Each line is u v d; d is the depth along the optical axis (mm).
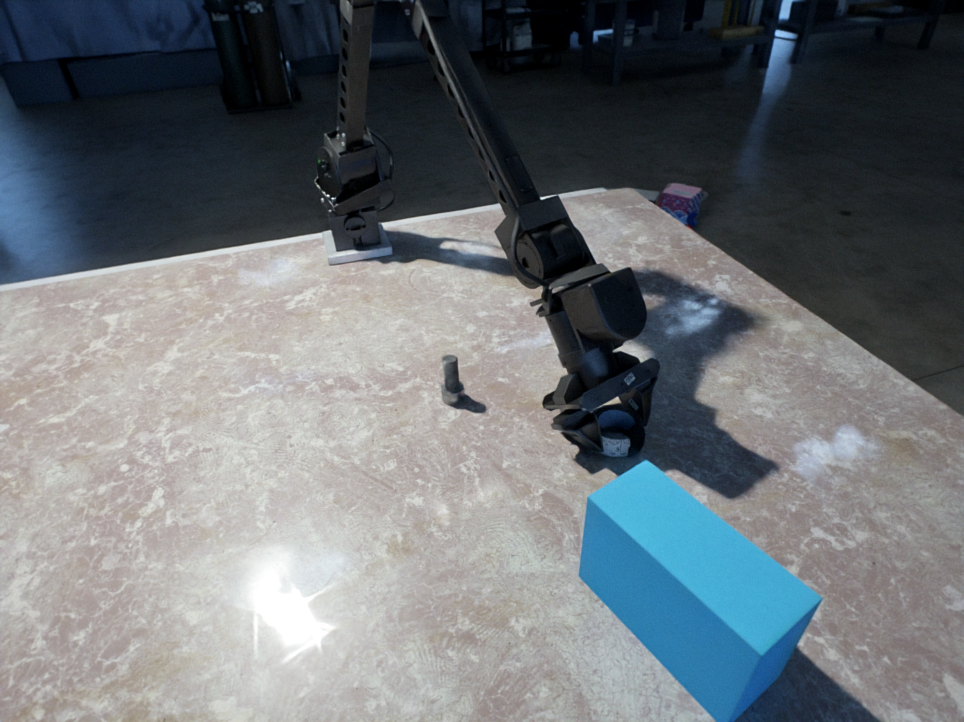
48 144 4655
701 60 6172
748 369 803
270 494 661
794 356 822
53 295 1048
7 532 632
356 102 916
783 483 644
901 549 573
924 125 4155
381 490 659
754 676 408
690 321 901
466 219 1237
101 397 811
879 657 492
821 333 863
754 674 404
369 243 1111
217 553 601
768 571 432
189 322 957
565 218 667
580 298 608
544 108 4896
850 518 604
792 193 3277
